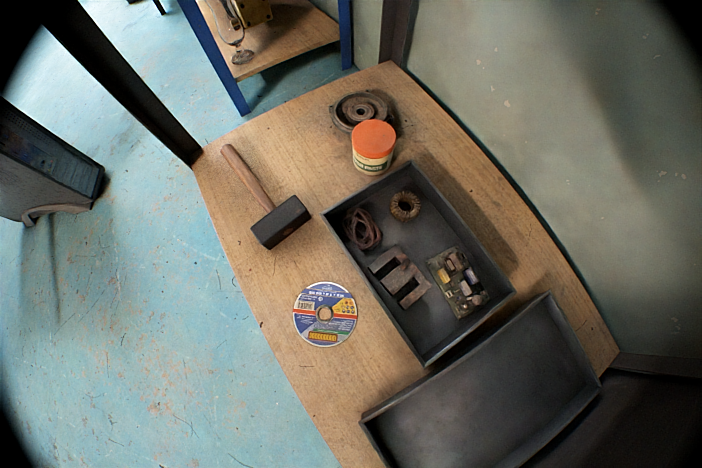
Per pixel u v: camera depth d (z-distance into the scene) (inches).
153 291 23.42
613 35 7.67
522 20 11.20
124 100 11.49
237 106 27.58
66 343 21.44
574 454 11.95
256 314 15.85
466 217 17.67
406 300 15.12
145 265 24.18
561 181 15.59
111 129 29.95
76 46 7.51
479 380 14.58
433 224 17.34
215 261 24.33
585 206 14.72
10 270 23.73
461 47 16.34
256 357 21.92
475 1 12.76
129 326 22.35
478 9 13.02
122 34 38.85
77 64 37.20
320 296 16.12
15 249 24.68
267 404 20.79
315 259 16.83
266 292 16.23
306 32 26.47
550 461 12.77
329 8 27.67
